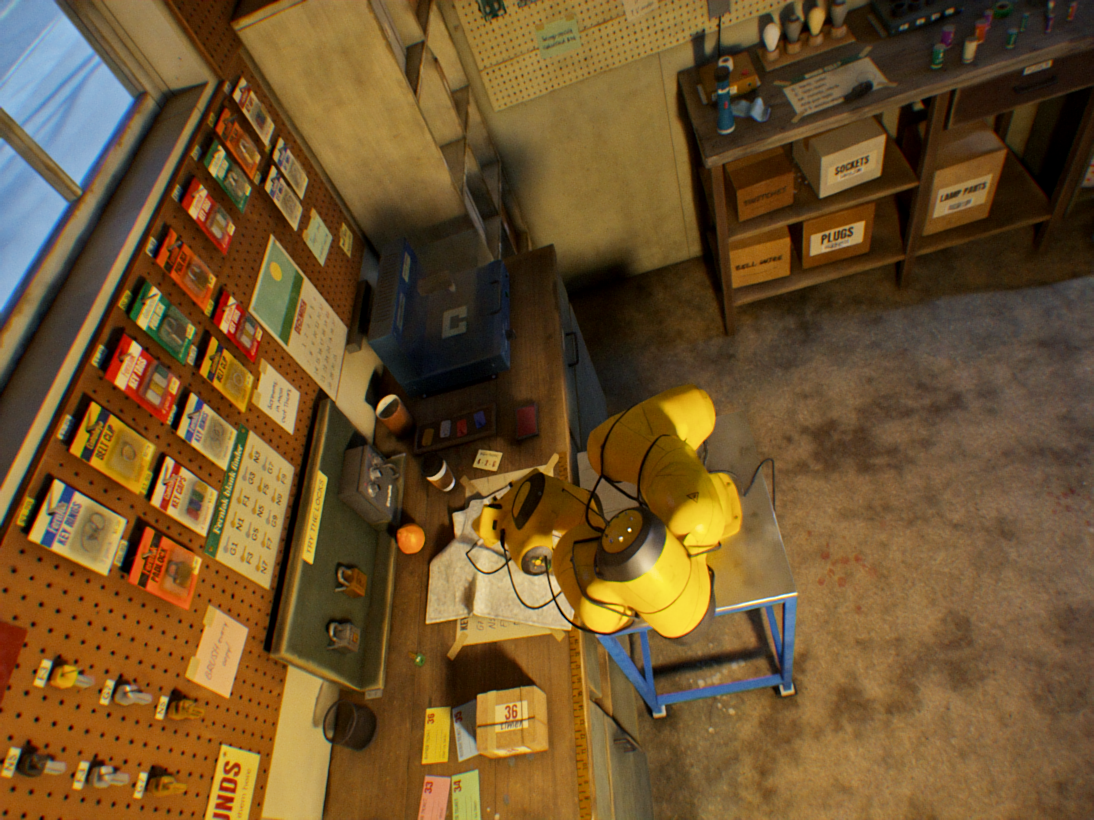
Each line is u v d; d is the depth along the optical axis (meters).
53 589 0.846
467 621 1.426
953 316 2.470
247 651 1.167
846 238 2.480
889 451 2.267
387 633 1.463
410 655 1.424
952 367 2.359
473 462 1.663
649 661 1.952
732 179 2.316
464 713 1.315
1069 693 1.738
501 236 2.458
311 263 1.658
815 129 1.990
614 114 2.490
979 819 1.660
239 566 1.187
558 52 2.276
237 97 1.437
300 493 1.419
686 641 0.880
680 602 0.843
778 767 1.868
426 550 1.563
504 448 1.655
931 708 1.824
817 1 2.211
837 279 2.743
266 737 1.169
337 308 1.744
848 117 1.964
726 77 1.941
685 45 2.301
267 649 1.218
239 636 1.154
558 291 1.947
